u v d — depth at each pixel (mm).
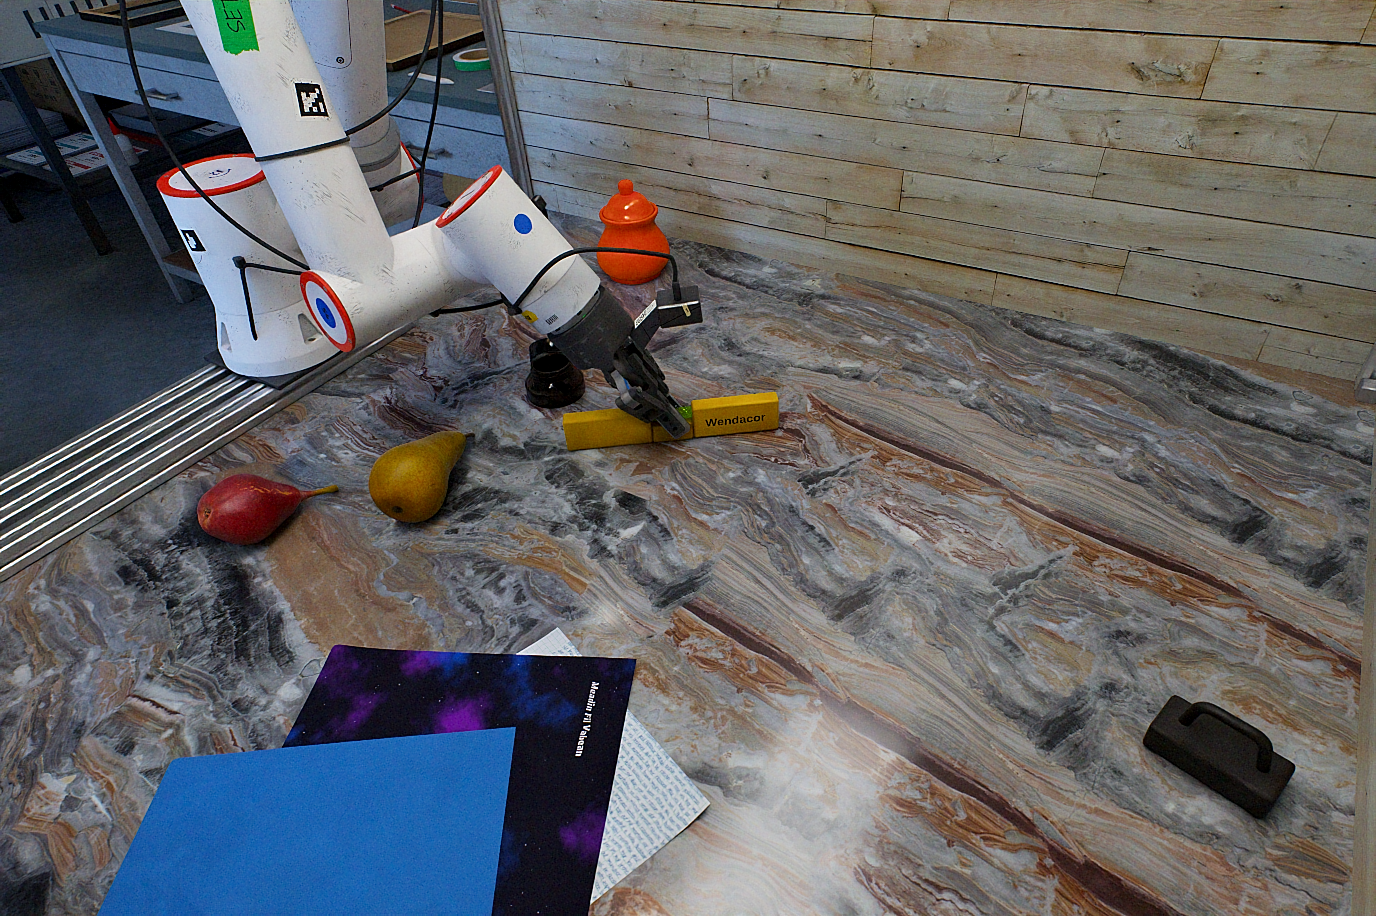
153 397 999
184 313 2905
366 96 914
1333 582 728
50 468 910
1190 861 559
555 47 1242
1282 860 557
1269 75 829
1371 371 908
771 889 559
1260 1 802
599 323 819
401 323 824
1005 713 648
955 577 755
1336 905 535
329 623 757
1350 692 647
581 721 662
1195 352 1000
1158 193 934
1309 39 799
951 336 1058
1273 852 561
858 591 749
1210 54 843
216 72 703
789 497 848
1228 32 827
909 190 1080
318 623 757
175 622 769
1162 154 912
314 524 859
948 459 878
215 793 636
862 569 768
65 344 2784
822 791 608
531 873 575
